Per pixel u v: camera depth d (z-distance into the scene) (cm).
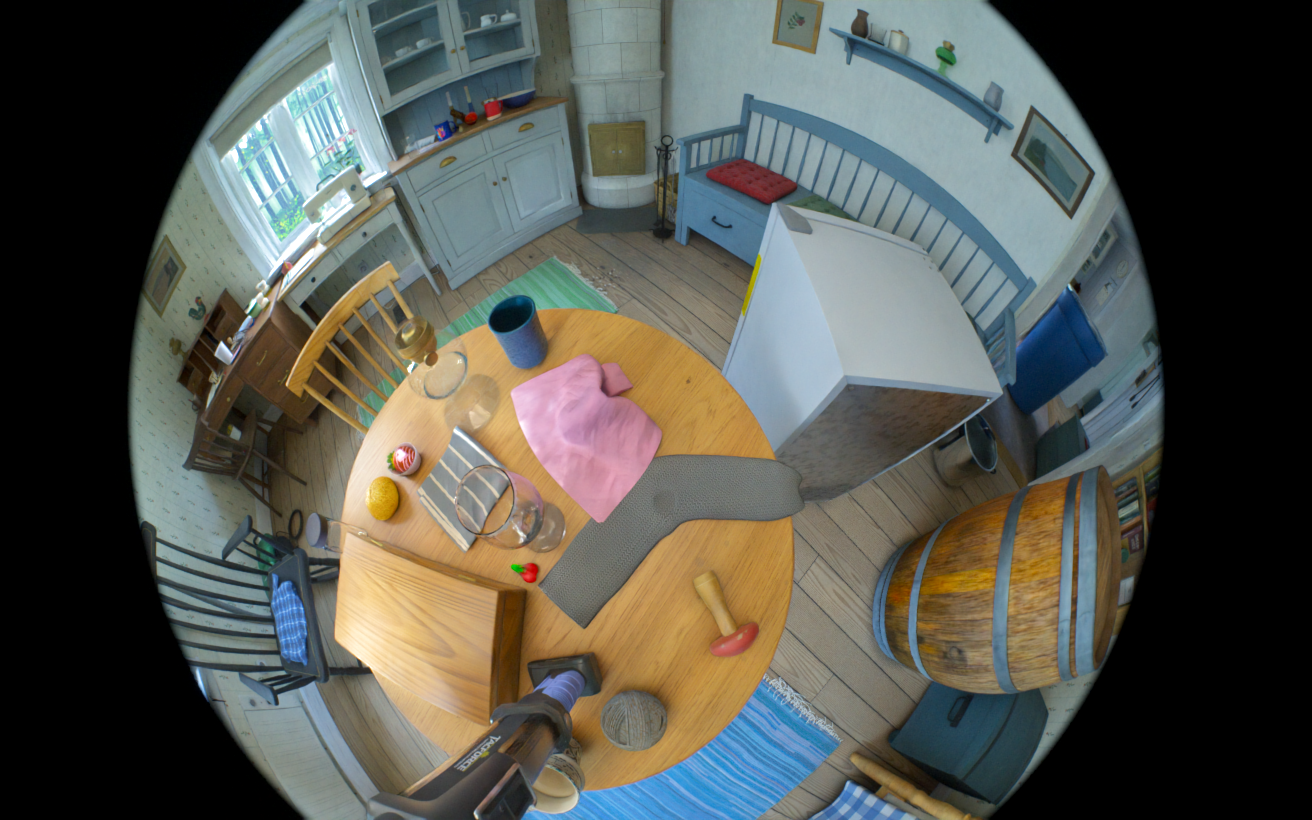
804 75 92.1
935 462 114.8
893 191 104.1
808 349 47.7
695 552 38.8
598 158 168.6
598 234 188.5
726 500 40.9
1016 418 125.9
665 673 31.6
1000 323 85.2
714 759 68.3
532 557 38.3
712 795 59.6
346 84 52.0
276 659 44.9
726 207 137.8
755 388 76.7
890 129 82.1
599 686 28.5
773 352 64.1
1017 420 125.1
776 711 76.1
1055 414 126.0
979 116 39.0
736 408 48.0
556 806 15.7
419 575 28.3
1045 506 31.1
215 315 53.0
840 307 42.9
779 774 61.6
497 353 53.3
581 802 57.9
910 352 39.4
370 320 164.7
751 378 80.1
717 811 55.0
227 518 57.1
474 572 36.9
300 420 113.2
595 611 34.8
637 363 51.8
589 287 163.9
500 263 179.0
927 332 41.7
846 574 98.5
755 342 76.5
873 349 39.3
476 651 25.0
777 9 66.2
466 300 164.8
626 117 145.9
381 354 149.5
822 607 93.7
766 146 143.1
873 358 38.6
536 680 28.8
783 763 64.1
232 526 59.2
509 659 28.8
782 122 123.7
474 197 138.9
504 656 27.7
